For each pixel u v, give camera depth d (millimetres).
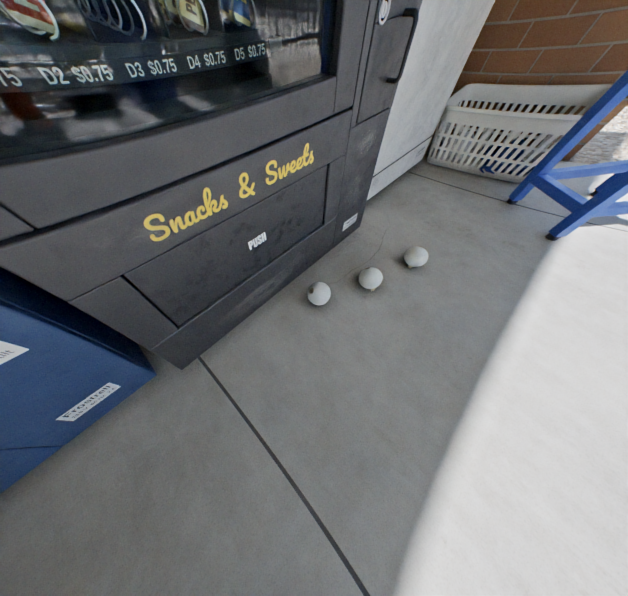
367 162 723
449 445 552
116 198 304
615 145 1381
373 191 1116
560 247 937
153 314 449
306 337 720
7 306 332
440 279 853
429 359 672
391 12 472
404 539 469
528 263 891
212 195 397
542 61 1210
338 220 803
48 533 496
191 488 515
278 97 390
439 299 799
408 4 495
